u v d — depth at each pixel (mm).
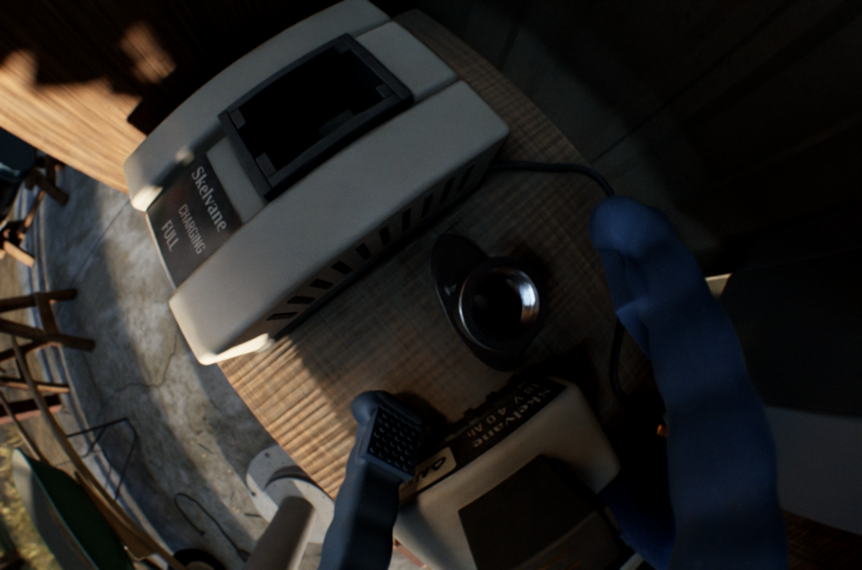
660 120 143
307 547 961
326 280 121
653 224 62
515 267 124
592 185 189
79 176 1079
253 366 156
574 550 62
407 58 111
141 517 843
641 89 141
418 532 103
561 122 228
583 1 125
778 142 76
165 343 1041
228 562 882
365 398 129
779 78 55
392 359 163
